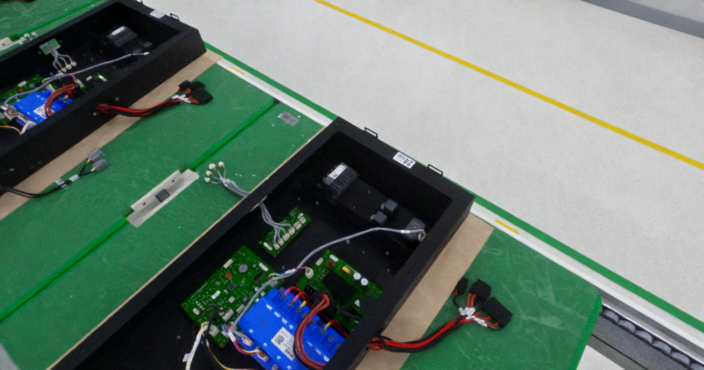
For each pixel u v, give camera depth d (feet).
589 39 9.263
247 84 4.535
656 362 2.847
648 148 7.265
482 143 7.396
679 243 6.120
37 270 3.218
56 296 3.086
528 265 3.179
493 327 2.897
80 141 4.039
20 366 2.793
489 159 7.167
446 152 7.279
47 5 5.599
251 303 2.976
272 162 3.851
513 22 9.714
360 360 2.697
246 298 2.976
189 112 4.280
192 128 4.138
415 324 2.910
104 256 3.282
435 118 7.796
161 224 3.457
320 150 3.795
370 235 3.313
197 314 2.920
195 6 10.357
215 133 4.090
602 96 8.107
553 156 7.186
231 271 3.130
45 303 3.055
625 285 5.734
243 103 4.349
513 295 3.036
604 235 6.221
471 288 3.013
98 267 3.225
